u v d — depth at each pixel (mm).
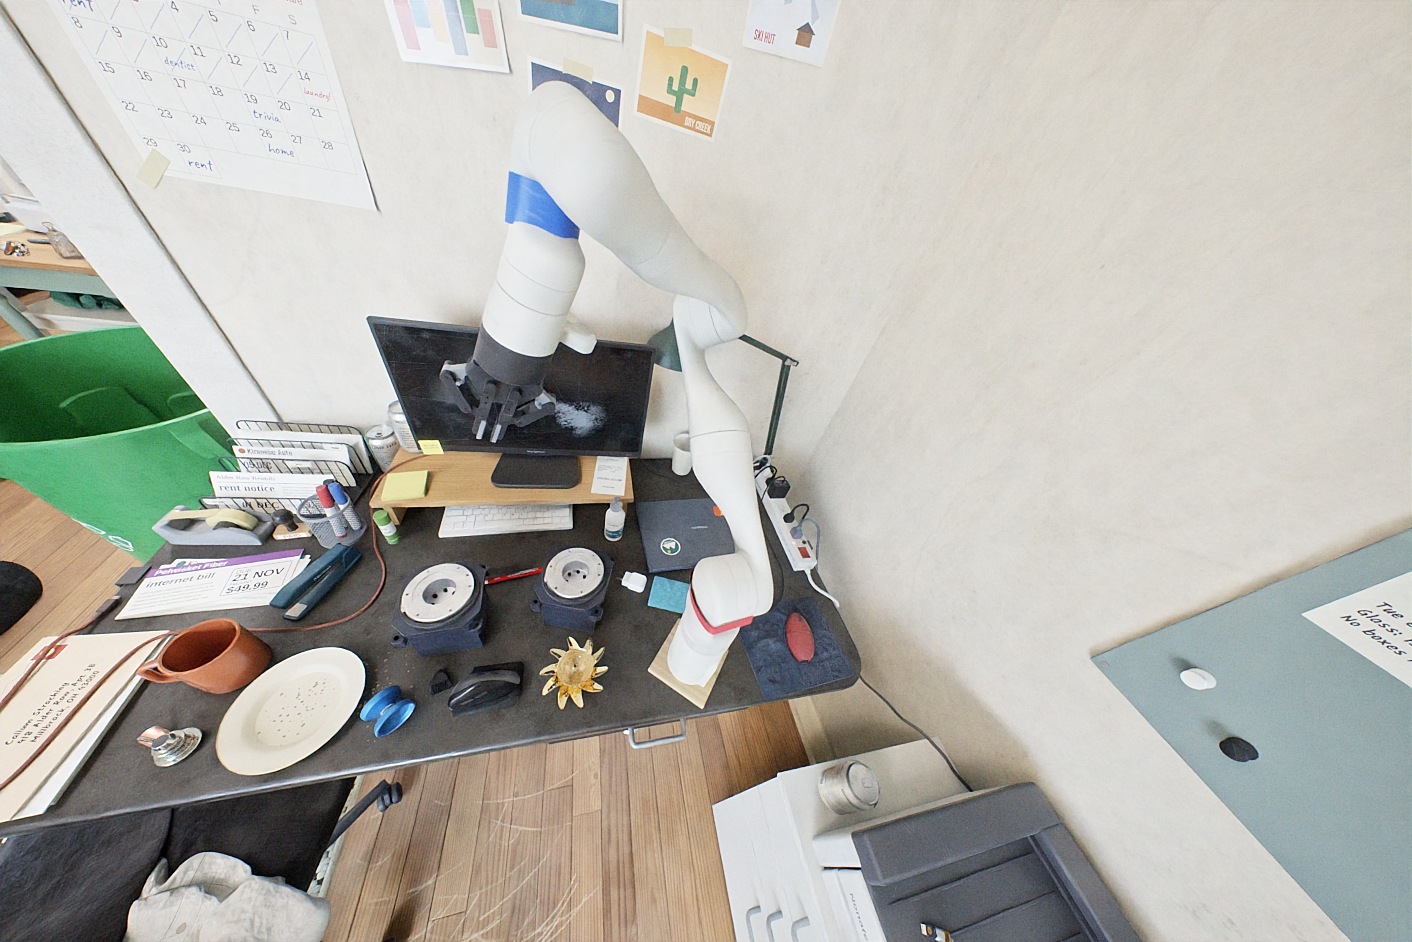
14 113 505
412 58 540
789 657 770
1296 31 423
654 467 1135
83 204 575
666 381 1001
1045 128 654
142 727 531
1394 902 364
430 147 609
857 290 919
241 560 714
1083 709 600
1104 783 576
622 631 752
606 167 257
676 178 697
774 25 581
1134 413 546
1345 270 395
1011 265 705
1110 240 572
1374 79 381
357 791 1022
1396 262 371
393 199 645
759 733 1299
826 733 1225
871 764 756
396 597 723
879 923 502
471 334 664
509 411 448
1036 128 667
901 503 945
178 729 536
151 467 910
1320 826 401
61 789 474
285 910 594
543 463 919
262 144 571
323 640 649
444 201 659
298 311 735
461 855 972
